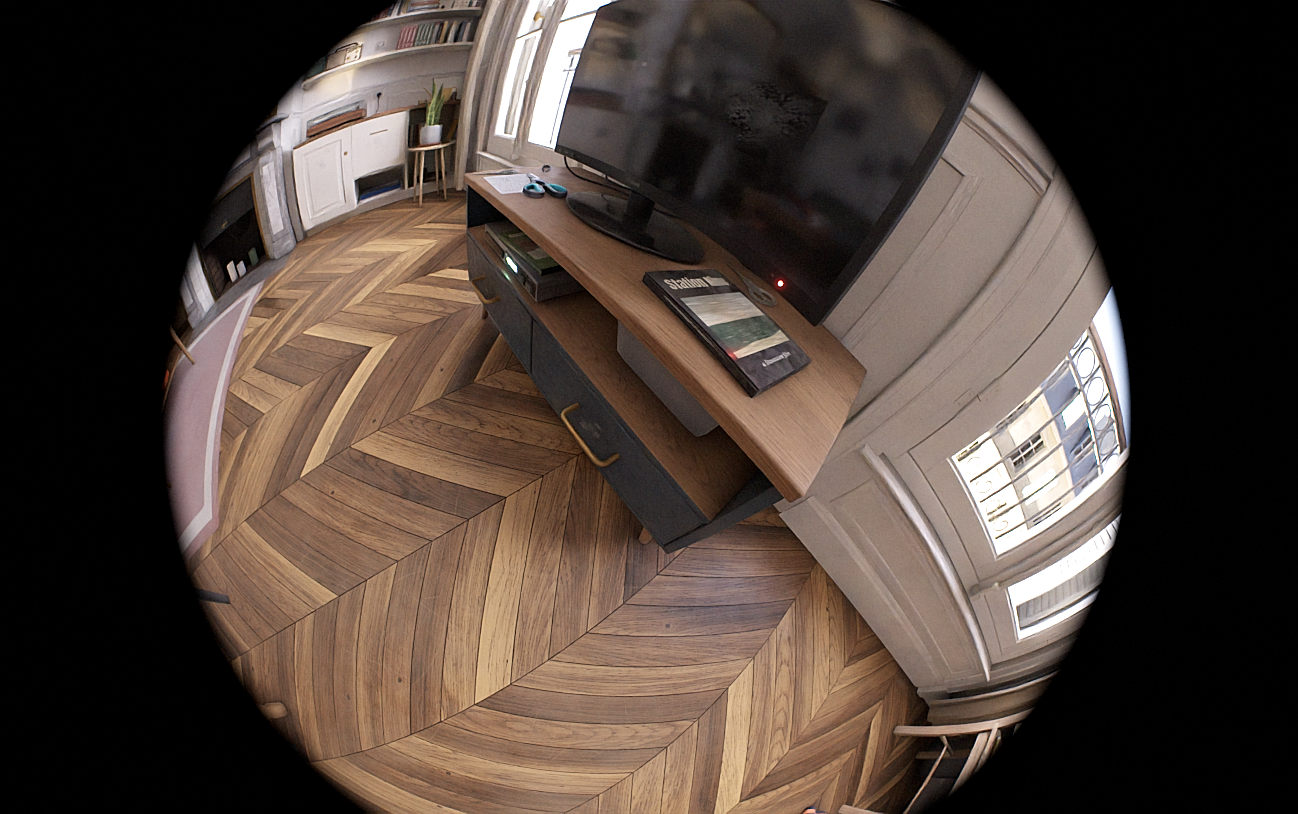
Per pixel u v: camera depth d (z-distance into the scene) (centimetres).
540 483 63.3
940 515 42.8
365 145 68.6
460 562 48.0
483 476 59.6
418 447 57.2
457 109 105.1
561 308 50.0
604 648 47.4
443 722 26.6
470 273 70.2
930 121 7.2
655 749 35.1
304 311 60.1
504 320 61.2
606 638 48.7
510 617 45.5
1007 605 24.2
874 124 11.8
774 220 25.7
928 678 43.0
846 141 15.1
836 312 45.9
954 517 39.8
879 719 40.5
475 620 42.7
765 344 31.2
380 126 65.7
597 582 55.0
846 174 17.2
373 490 47.6
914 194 13.4
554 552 55.9
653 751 34.7
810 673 51.2
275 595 20.1
